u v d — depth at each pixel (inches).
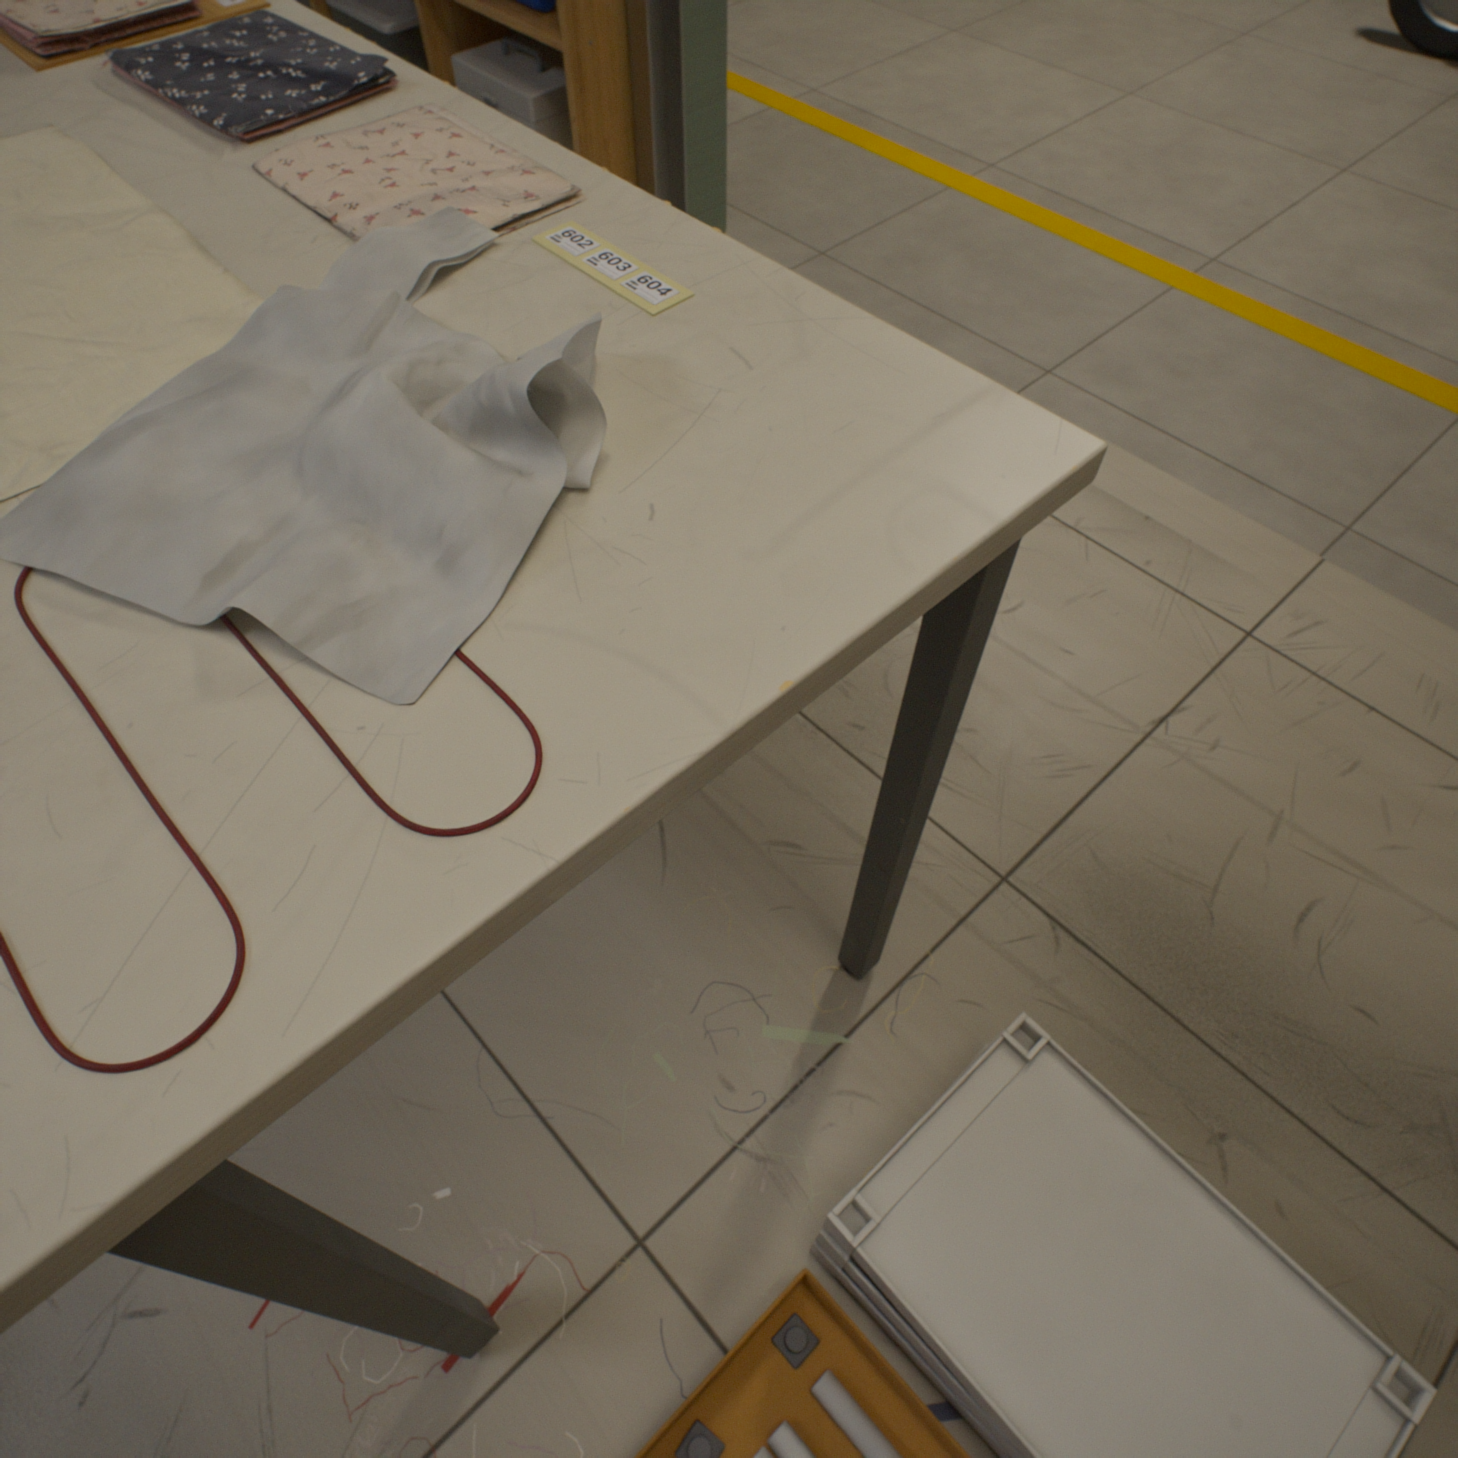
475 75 78.40
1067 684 55.70
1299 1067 42.96
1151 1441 30.67
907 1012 44.47
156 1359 36.71
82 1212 12.49
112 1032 13.86
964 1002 44.74
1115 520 63.75
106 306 24.85
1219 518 63.82
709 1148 41.06
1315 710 54.56
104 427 21.94
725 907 47.59
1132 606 59.24
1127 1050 43.41
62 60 33.81
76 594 18.93
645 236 26.87
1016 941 46.48
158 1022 13.95
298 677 17.68
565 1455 34.98
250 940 14.68
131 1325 37.36
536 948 46.39
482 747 16.76
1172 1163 35.47
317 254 26.36
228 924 14.84
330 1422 35.55
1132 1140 35.94
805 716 54.50
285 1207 19.70
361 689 17.52
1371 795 51.25
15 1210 12.51
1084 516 63.99
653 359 23.45
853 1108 41.99
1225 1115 41.76
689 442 21.60
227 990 14.10
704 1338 37.06
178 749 16.75
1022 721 54.17
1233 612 58.91
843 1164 40.67
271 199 28.17
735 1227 39.29
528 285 25.41
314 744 16.81
